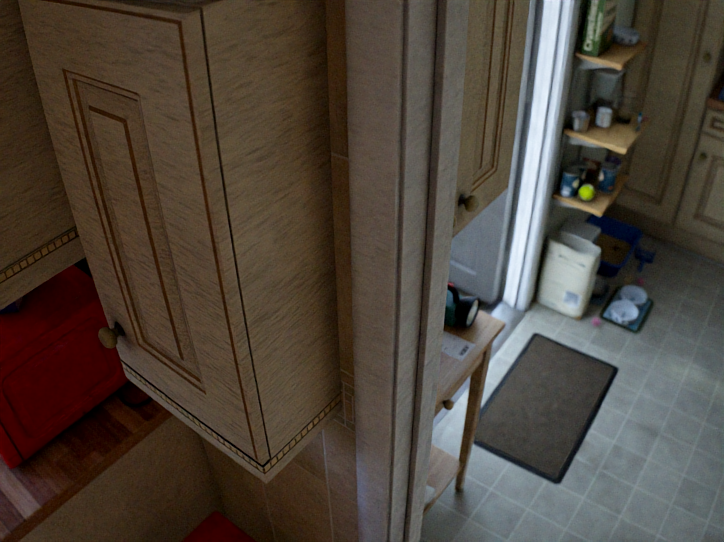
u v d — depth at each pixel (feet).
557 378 8.556
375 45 1.985
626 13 8.869
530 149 8.151
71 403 4.180
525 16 4.028
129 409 4.417
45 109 2.456
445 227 2.603
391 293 2.573
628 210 11.213
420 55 2.038
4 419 3.712
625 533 6.653
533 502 7.061
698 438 7.643
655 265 10.541
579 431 7.827
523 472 7.399
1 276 2.917
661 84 9.470
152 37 1.762
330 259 2.698
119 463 4.249
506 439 7.776
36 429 3.982
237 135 1.979
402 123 2.140
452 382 5.108
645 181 10.513
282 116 2.117
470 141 4.025
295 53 2.046
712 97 9.032
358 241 2.497
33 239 3.008
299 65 2.085
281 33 1.956
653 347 8.993
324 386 3.075
